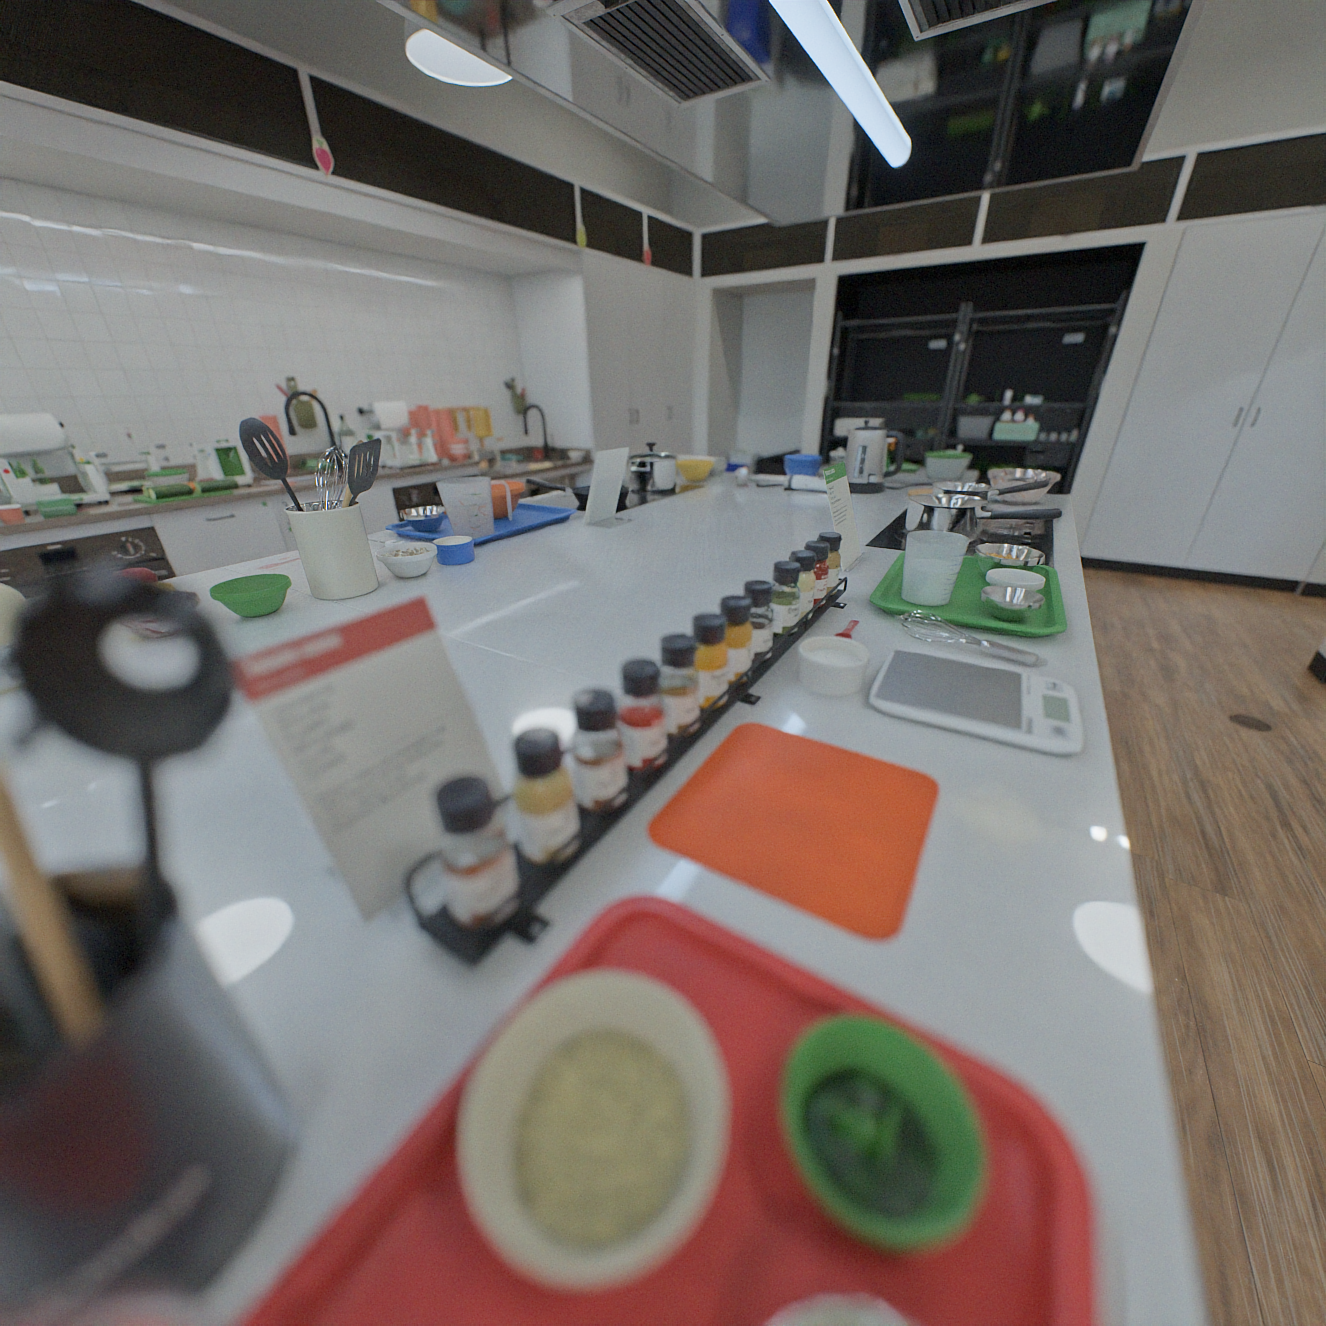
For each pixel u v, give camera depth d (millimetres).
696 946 383
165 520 2273
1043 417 4317
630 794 522
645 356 4641
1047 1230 250
